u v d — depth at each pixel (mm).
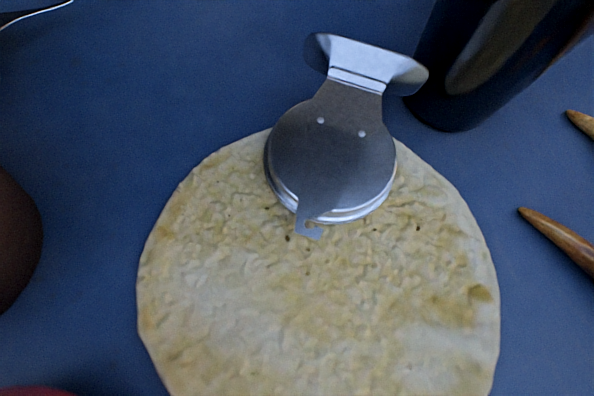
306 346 146
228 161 178
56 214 164
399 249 164
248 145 180
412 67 148
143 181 174
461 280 161
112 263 157
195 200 168
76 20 214
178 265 156
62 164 175
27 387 107
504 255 169
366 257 161
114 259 157
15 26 209
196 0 227
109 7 220
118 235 162
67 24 212
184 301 150
